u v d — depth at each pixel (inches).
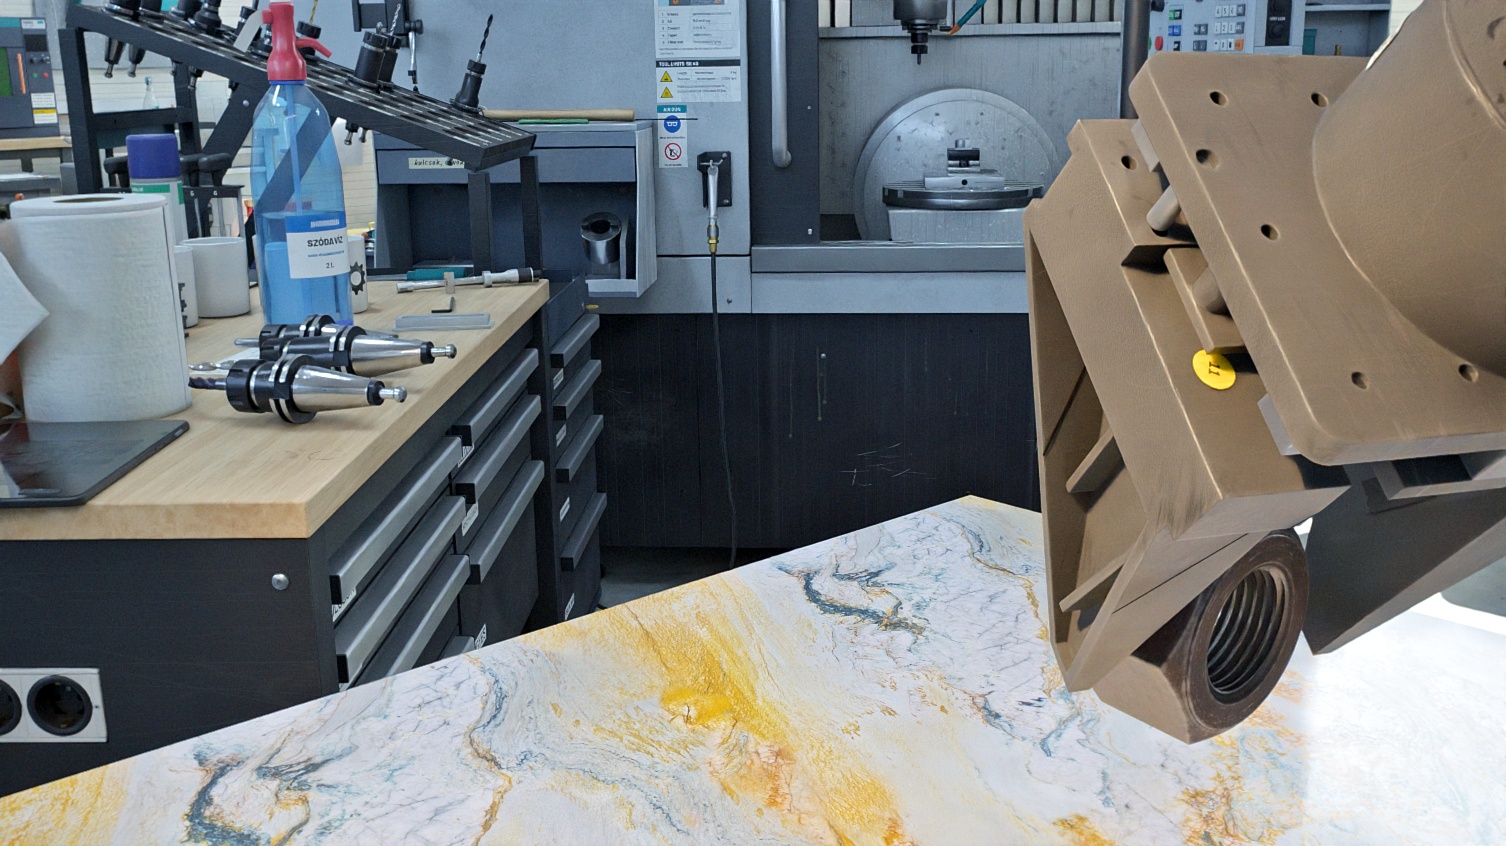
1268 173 9.01
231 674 45.50
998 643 37.61
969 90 153.93
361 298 76.68
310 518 44.30
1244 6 100.20
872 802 29.71
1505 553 11.48
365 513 52.54
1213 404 9.03
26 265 51.91
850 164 173.51
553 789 30.46
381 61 101.85
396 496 56.74
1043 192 144.45
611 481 136.87
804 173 129.69
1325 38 121.44
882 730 32.87
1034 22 167.18
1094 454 10.95
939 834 28.45
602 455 136.33
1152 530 9.31
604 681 35.71
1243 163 8.99
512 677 36.03
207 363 59.94
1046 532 11.47
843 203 174.68
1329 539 12.37
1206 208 8.76
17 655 45.53
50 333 52.26
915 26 143.78
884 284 129.63
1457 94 7.98
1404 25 8.74
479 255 95.69
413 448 59.23
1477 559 11.43
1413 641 37.30
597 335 133.60
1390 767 30.80
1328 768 30.80
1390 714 33.24
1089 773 30.76
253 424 53.38
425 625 59.15
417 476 59.44
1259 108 9.31
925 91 164.44
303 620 45.00
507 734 32.98
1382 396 8.28
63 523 44.28
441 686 35.58
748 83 128.23
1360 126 8.74
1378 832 28.26
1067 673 11.69
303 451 49.54
